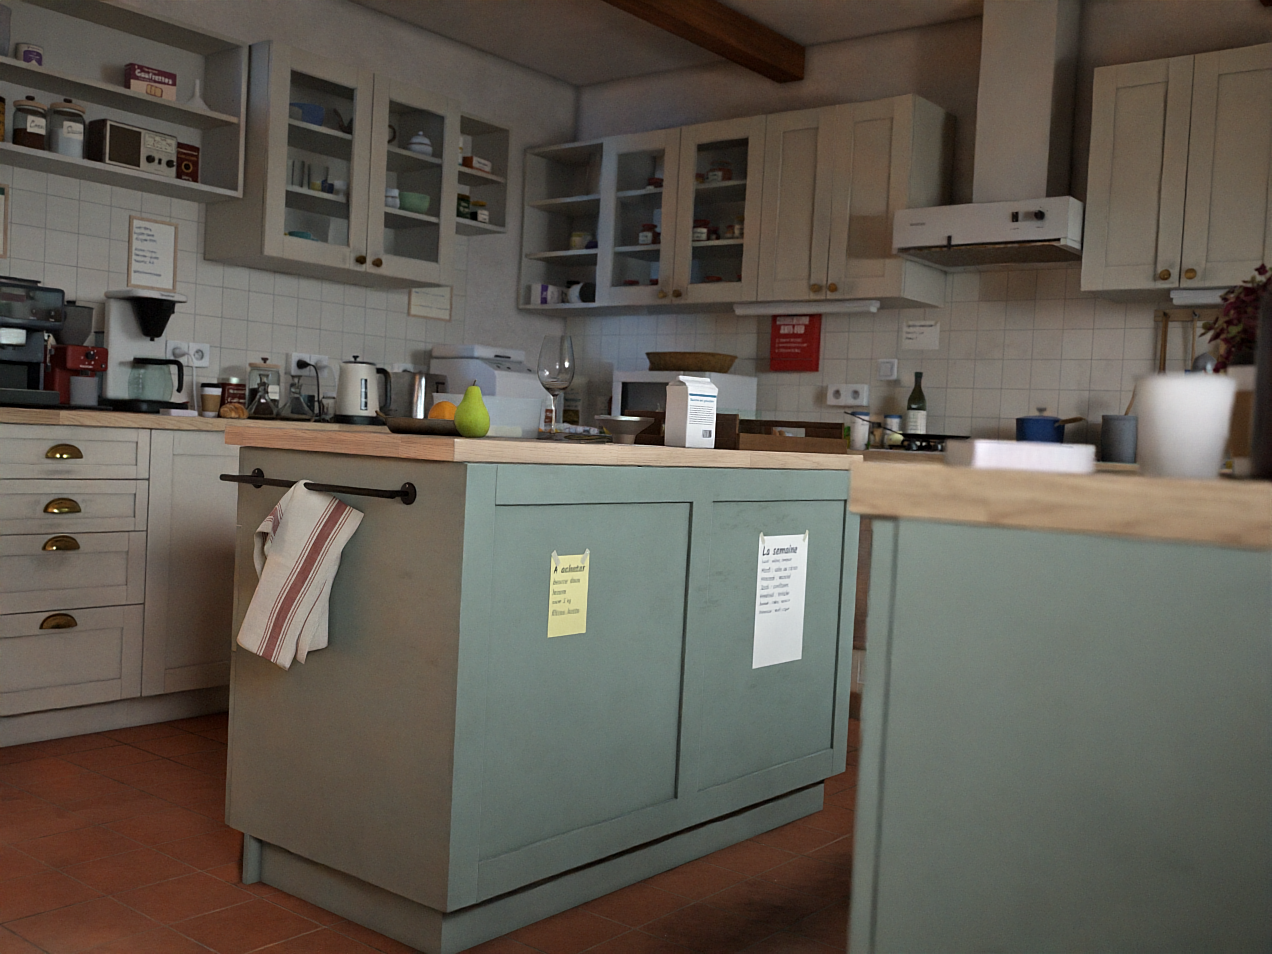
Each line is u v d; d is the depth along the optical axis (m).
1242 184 3.706
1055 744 0.803
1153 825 0.766
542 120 5.611
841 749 3.165
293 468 2.393
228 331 4.441
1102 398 4.294
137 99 3.910
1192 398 0.804
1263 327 0.914
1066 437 4.370
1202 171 3.768
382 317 4.973
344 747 2.296
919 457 4.043
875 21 4.682
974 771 0.837
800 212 4.644
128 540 3.559
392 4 4.767
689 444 2.724
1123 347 4.251
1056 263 4.304
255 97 4.161
